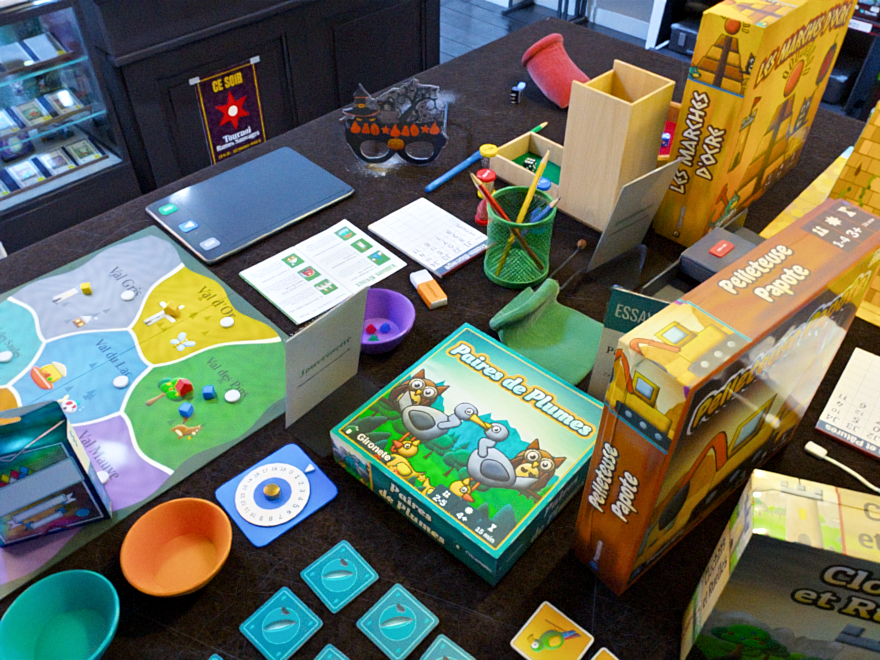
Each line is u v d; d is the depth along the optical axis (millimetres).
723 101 852
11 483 622
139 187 2497
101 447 752
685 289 837
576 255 979
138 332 873
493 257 918
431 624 618
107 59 2271
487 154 1023
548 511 659
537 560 663
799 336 556
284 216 1028
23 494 635
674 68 1384
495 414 717
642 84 954
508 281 926
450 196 1080
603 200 982
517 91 1269
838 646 511
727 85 839
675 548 671
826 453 746
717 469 619
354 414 717
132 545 645
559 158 1122
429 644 609
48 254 984
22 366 834
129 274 950
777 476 489
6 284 940
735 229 909
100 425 772
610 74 971
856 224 577
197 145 2636
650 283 805
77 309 902
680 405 468
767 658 548
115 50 2228
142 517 655
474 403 727
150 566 653
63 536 679
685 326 495
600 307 905
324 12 2734
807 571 466
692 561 661
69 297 918
